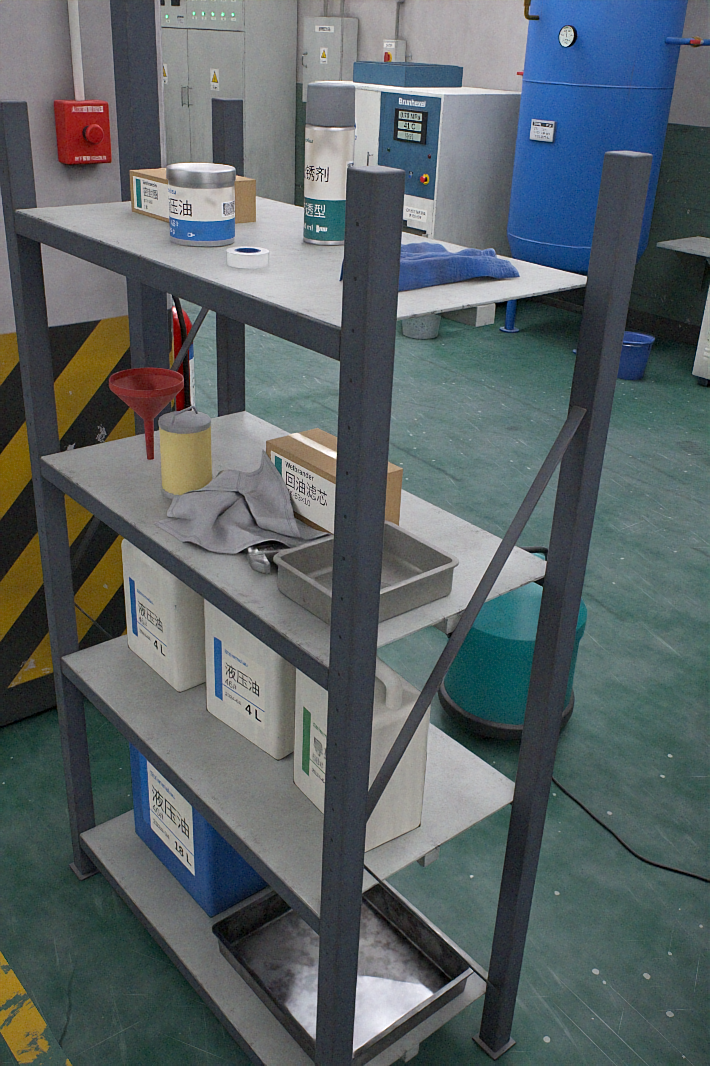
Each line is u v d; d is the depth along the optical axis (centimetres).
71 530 246.9
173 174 130.0
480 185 620.2
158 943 187.7
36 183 210.6
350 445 103.6
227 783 159.1
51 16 200.5
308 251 133.3
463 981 175.0
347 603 111.4
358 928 135.5
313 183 134.3
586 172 532.9
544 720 147.5
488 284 120.0
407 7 711.5
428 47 706.2
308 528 148.4
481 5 662.4
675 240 570.9
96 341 232.6
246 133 810.7
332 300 109.9
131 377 170.4
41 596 248.3
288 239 140.2
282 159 841.0
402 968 181.0
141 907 191.3
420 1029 170.3
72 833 210.7
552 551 137.7
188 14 824.4
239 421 189.7
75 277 223.7
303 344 105.5
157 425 217.0
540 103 533.8
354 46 757.5
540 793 154.5
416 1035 169.2
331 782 124.0
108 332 233.7
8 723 256.7
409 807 147.9
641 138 529.2
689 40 505.9
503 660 244.0
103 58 210.0
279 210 161.9
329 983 138.3
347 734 118.5
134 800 203.2
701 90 562.8
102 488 160.3
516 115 617.9
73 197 216.8
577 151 529.8
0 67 197.9
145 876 198.2
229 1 779.4
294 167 851.4
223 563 139.6
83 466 167.8
